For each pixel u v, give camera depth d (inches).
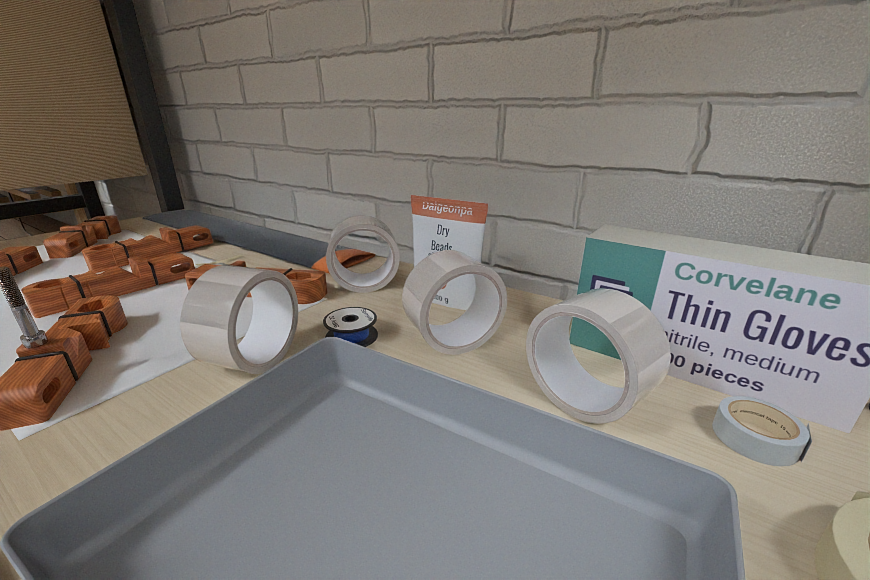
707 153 16.40
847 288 10.89
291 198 32.34
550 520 9.25
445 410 12.08
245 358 14.74
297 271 20.71
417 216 19.08
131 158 36.86
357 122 25.97
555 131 19.39
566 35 17.78
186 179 40.69
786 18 13.92
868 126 13.70
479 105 21.06
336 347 13.93
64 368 13.51
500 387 13.91
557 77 18.55
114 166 35.96
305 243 26.95
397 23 22.09
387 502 9.67
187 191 41.41
